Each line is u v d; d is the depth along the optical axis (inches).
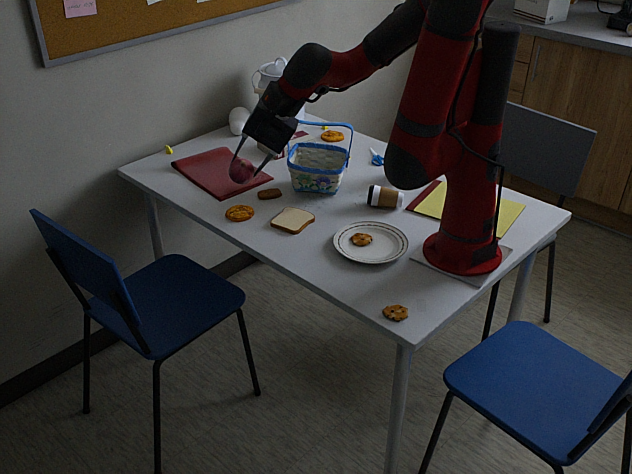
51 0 71.47
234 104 97.99
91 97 80.20
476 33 49.97
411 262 67.66
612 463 81.24
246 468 80.84
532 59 119.19
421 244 70.42
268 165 86.16
